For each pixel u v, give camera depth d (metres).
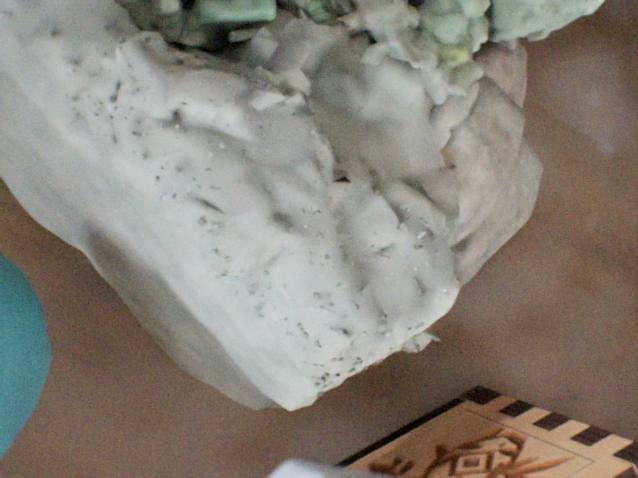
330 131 0.103
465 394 0.148
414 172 0.105
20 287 0.095
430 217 0.100
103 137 0.092
